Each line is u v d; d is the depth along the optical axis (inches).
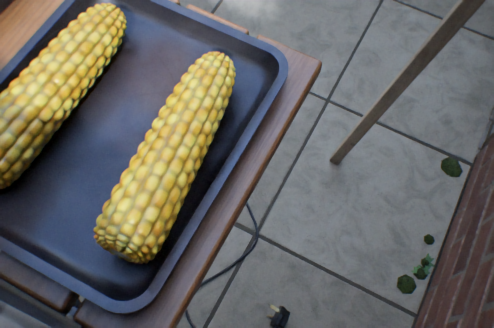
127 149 15.91
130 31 17.90
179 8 17.43
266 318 46.03
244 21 60.68
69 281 13.37
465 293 36.69
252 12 61.31
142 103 16.64
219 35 17.21
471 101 56.62
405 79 36.68
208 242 14.73
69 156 15.75
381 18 61.45
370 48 59.44
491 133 54.96
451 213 50.90
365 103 56.14
